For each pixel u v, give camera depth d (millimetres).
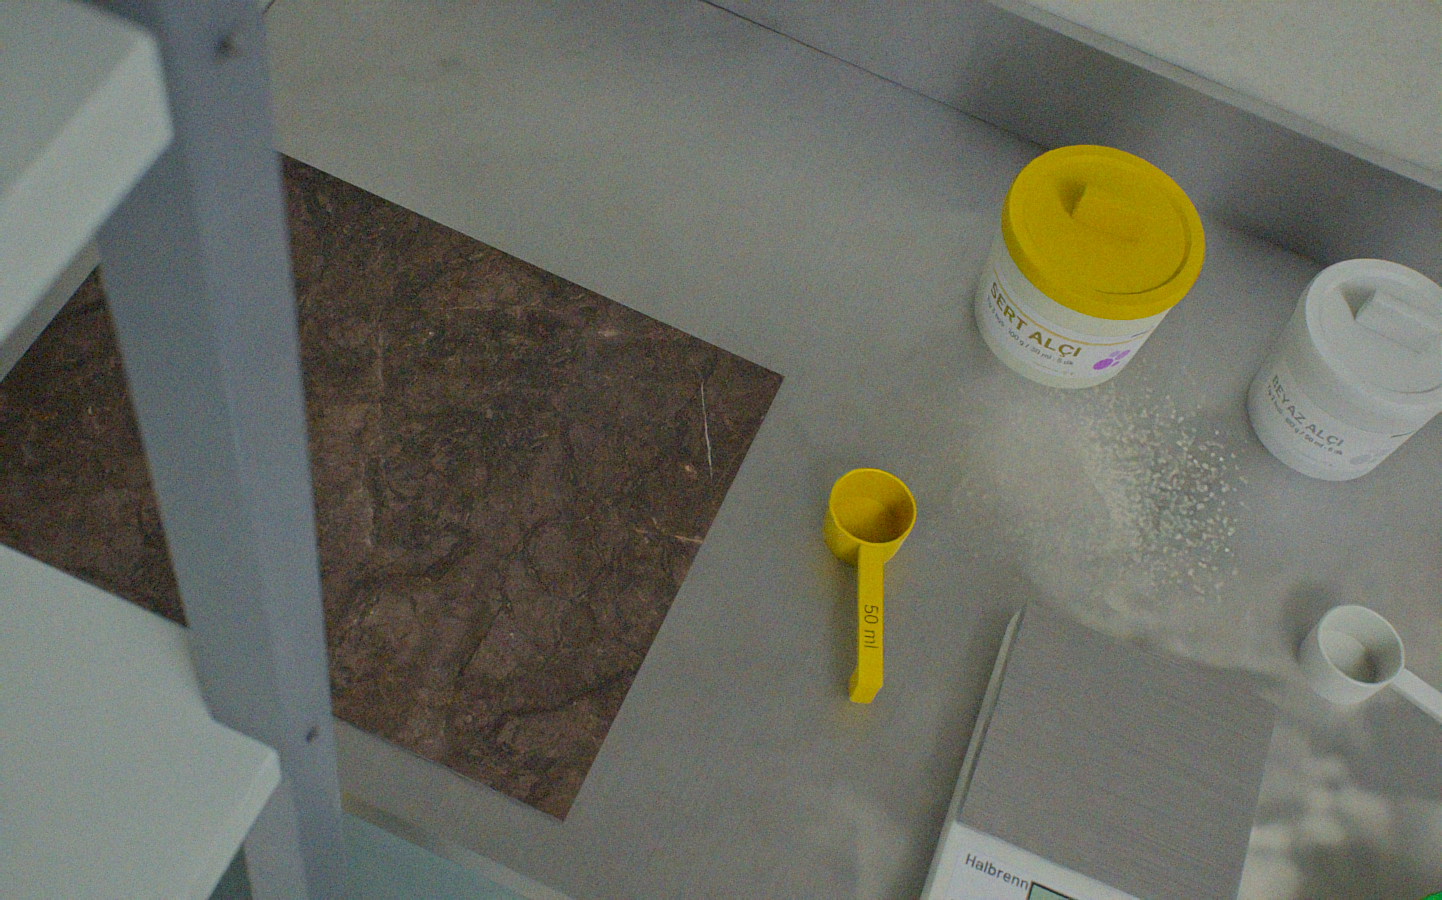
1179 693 988
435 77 1175
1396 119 1125
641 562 1014
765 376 1093
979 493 1079
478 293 1090
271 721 577
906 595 1035
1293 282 1207
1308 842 997
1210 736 978
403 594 979
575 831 931
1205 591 1070
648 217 1145
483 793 933
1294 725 1033
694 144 1183
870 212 1178
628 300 1109
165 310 387
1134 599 1059
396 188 1124
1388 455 1114
